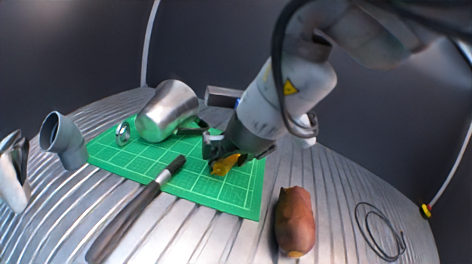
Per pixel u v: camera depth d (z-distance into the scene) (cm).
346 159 63.3
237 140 22.0
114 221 18.4
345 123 56.5
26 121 18.1
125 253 18.0
